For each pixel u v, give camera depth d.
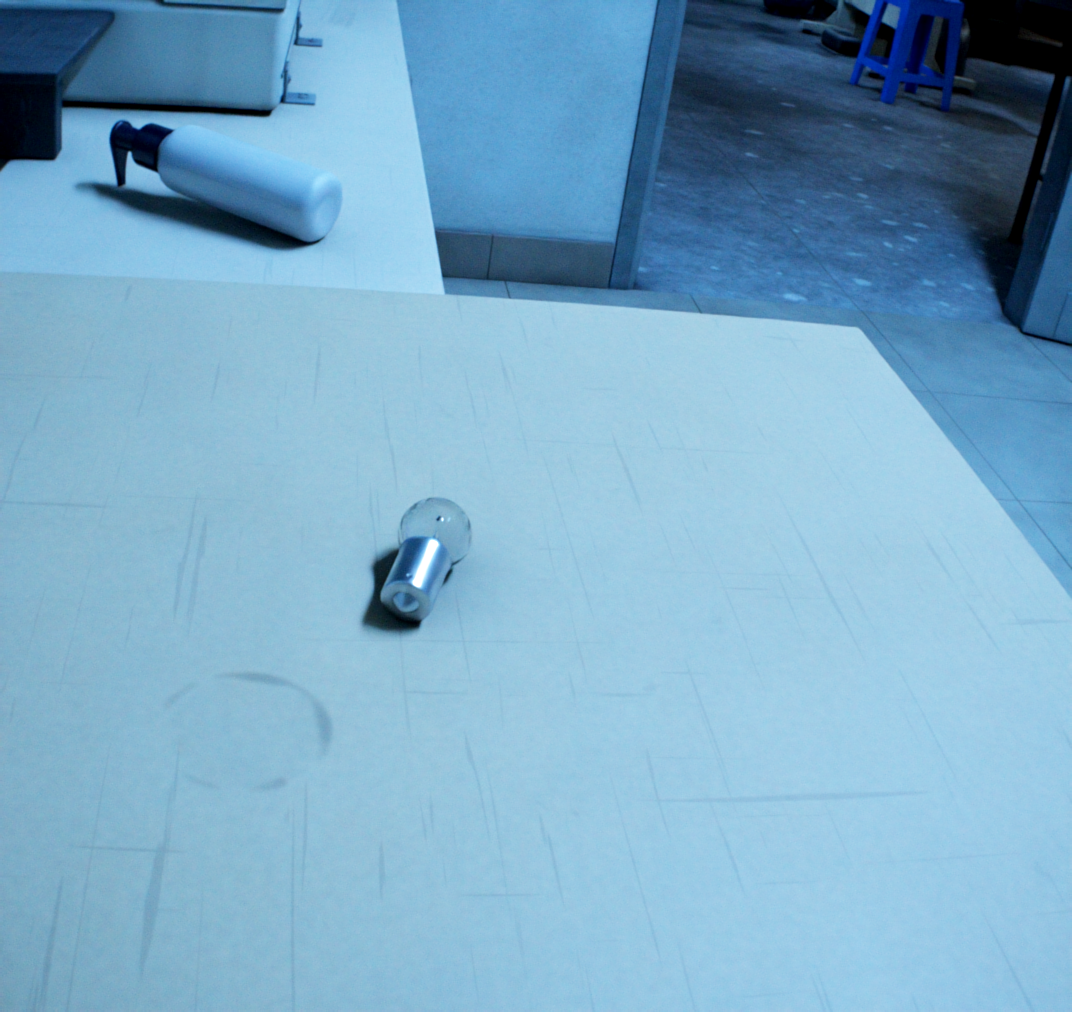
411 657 0.354
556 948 0.272
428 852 0.292
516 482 0.444
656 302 2.602
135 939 0.256
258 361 0.498
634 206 2.539
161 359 0.488
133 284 0.547
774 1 6.435
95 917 0.259
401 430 0.465
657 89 2.414
